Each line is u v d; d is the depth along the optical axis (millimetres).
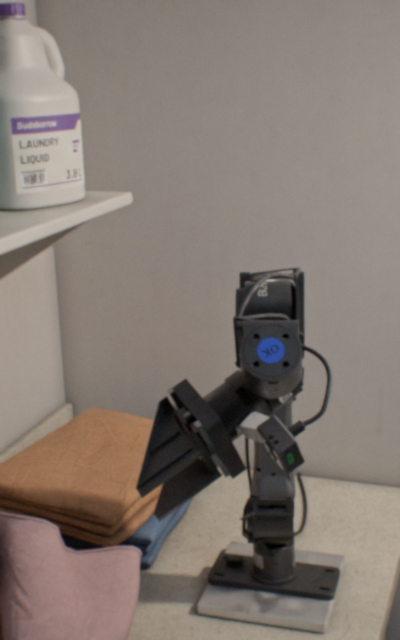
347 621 1258
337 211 1546
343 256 1564
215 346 1690
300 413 1671
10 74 1255
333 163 1526
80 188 1345
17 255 1438
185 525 1530
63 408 1793
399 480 1644
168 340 1718
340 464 1673
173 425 929
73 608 1130
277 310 954
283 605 1270
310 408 1662
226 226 1618
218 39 1532
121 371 1770
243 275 1196
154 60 1578
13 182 1265
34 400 1710
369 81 1471
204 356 1703
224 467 948
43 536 1200
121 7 1571
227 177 1593
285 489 1247
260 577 1311
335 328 1605
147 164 1635
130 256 1696
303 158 1540
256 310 955
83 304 1756
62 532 1393
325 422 1660
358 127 1497
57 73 1355
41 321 1717
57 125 1286
